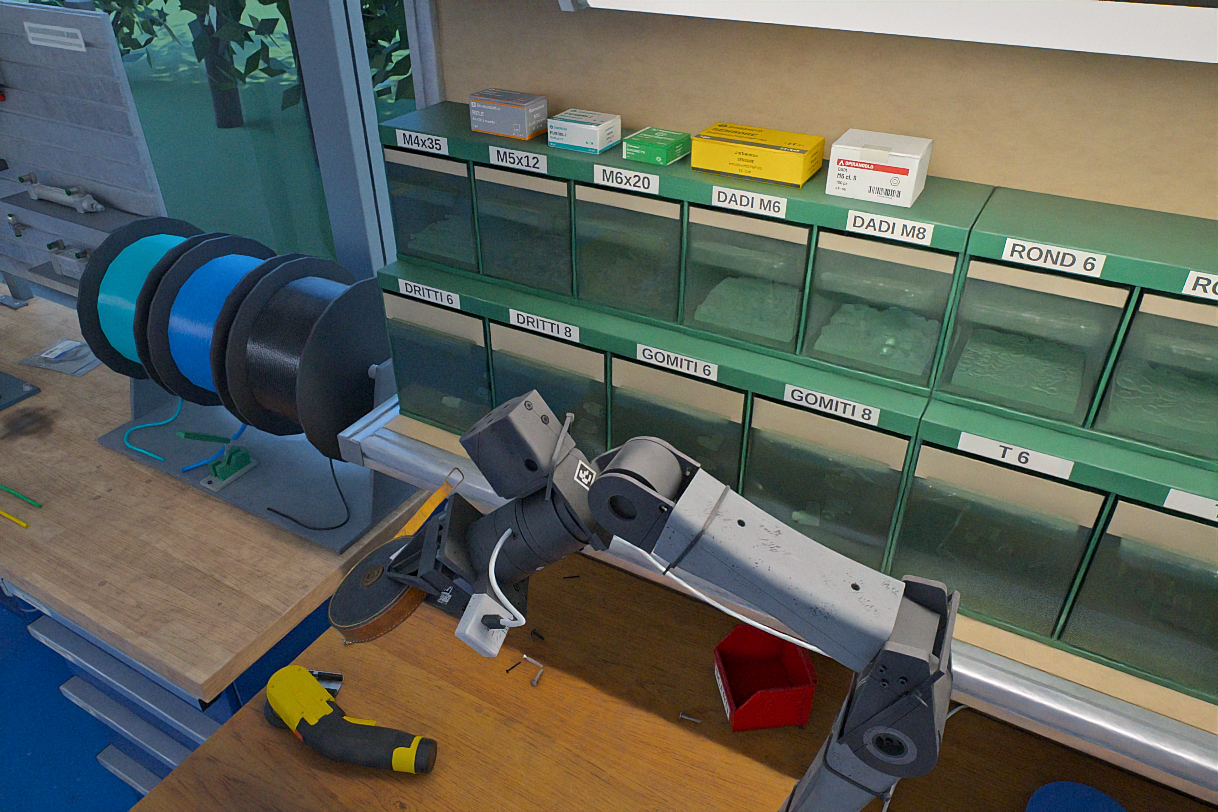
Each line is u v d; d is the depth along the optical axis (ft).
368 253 5.178
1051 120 2.444
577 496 2.188
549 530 2.221
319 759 3.392
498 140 2.997
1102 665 2.604
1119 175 2.425
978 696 2.606
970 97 2.519
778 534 2.057
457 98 3.439
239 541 4.451
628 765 3.367
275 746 3.441
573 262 3.036
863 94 2.663
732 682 3.678
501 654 3.828
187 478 4.829
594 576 4.233
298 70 17.371
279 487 4.760
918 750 1.972
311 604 4.189
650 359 2.906
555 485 2.150
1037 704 2.500
